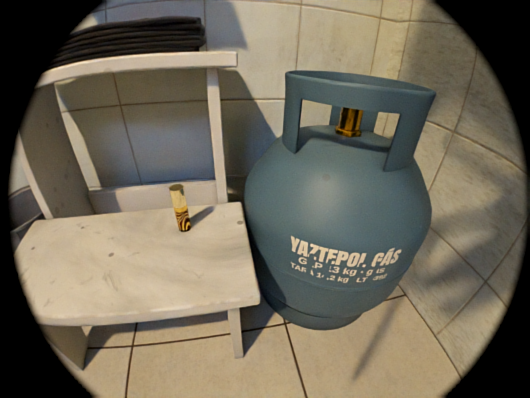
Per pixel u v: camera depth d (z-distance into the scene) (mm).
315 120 587
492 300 331
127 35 246
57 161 392
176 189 320
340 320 458
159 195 540
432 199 462
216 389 379
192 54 274
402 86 376
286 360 428
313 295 364
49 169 367
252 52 469
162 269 299
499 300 316
